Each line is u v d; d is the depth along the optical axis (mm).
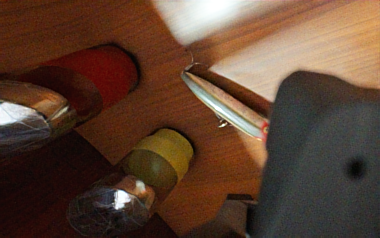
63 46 315
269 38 282
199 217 411
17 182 333
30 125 233
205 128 338
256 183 365
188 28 288
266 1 268
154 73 315
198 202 397
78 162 361
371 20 264
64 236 348
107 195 263
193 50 298
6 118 229
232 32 284
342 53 280
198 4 277
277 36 281
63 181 350
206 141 346
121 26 297
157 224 415
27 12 301
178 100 326
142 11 287
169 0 278
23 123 232
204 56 299
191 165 367
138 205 268
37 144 243
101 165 376
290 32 277
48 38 312
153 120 344
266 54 290
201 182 378
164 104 331
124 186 267
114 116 350
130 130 356
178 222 422
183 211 410
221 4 274
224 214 94
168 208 411
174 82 317
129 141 364
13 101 229
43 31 309
